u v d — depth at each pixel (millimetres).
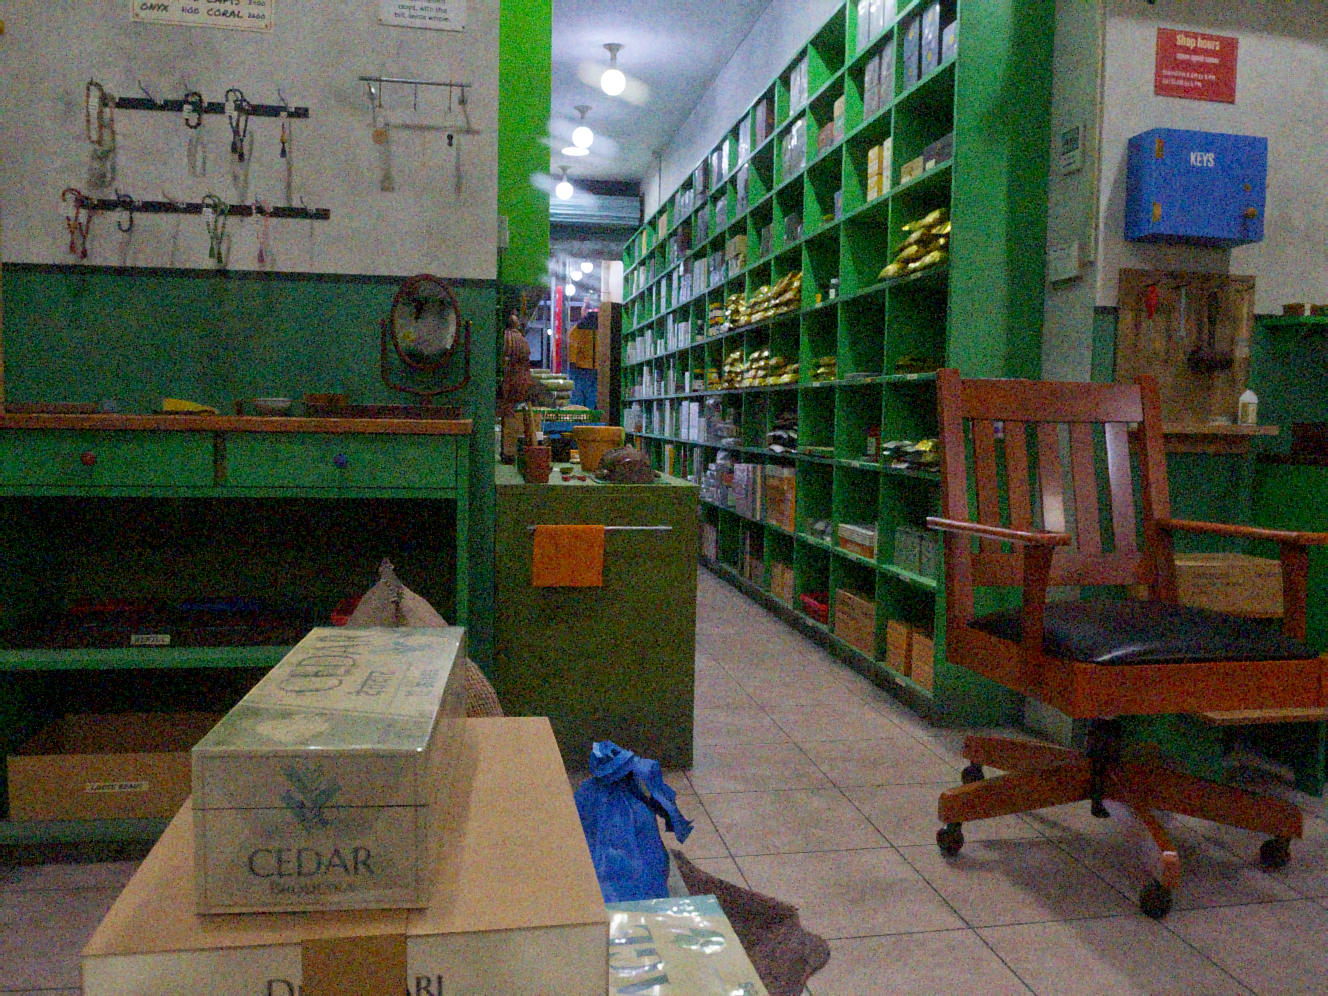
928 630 3164
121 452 1854
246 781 496
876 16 3404
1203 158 2517
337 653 694
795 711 3046
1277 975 1603
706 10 5630
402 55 2286
